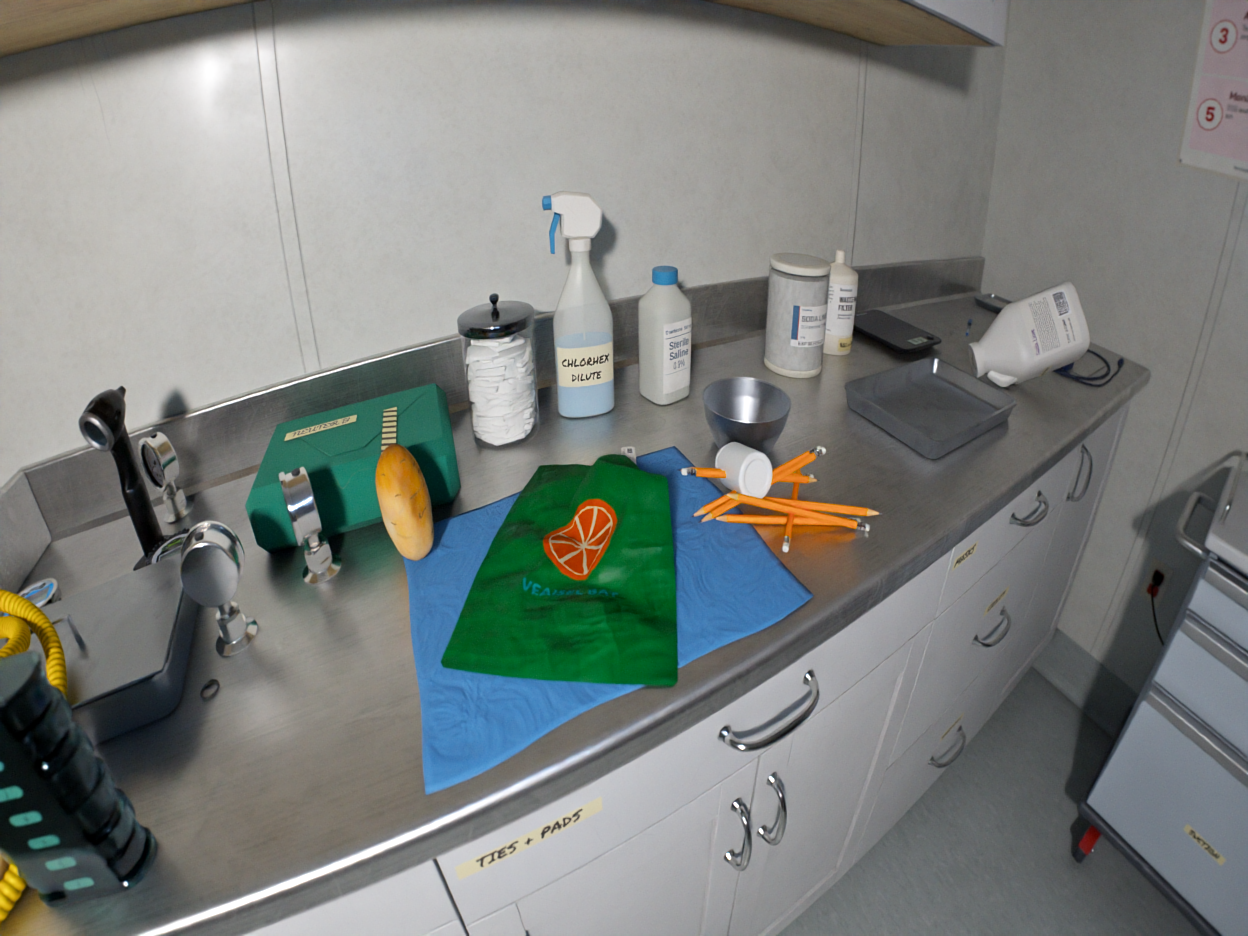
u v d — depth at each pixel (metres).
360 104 0.654
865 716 0.778
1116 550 1.315
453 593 0.533
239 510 0.637
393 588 0.536
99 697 0.327
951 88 1.254
